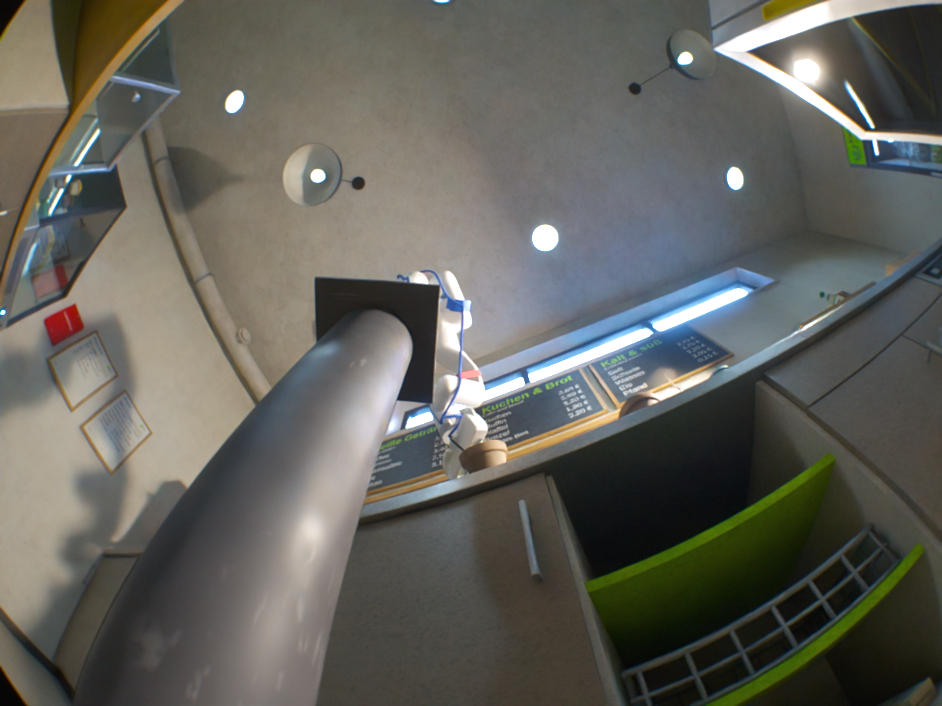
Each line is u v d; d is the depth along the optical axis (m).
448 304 1.124
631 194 2.481
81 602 0.489
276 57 1.779
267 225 2.307
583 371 2.048
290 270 2.466
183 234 2.005
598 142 2.315
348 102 2.039
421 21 1.839
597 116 2.235
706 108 2.213
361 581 0.548
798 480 0.433
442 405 0.956
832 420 0.444
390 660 0.387
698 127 2.280
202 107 1.807
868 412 0.405
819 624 0.444
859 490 0.358
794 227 2.647
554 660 0.337
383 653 0.401
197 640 0.085
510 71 2.066
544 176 2.393
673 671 0.594
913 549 0.205
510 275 2.655
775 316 1.754
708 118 2.248
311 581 0.168
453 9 1.819
